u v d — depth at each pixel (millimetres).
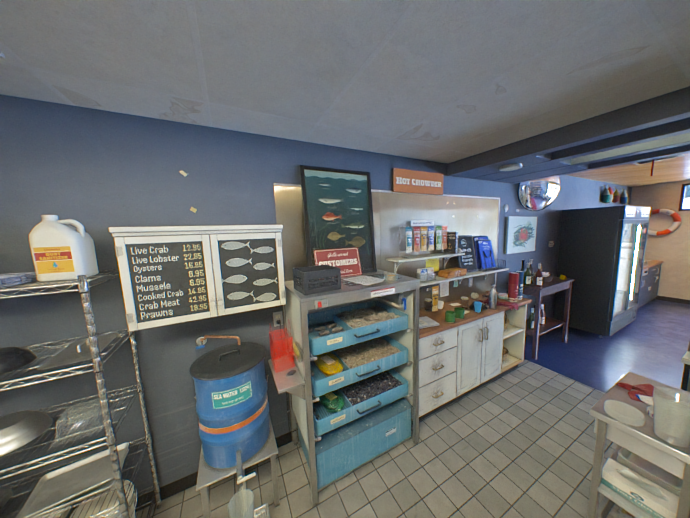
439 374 2118
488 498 1525
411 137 1776
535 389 2520
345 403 1785
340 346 1531
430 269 2371
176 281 1240
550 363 2983
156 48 860
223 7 712
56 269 1025
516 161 2066
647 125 1367
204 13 729
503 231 3159
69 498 1091
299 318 1429
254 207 1668
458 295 2837
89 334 994
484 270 2788
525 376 2741
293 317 1575
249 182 1637
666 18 798
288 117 1408
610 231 3381
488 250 2910
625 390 1214
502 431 2018
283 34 816
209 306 1324
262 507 1433
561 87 1183
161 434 1535
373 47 886
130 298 1154
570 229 3773
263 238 1426
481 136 1798
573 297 3814
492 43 884
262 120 1436
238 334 1700
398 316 1874
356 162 2016
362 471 1720
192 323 1557
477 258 2845
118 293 1367
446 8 737
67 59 900
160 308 1219
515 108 1382
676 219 4896
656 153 2041
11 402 1211
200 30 790
